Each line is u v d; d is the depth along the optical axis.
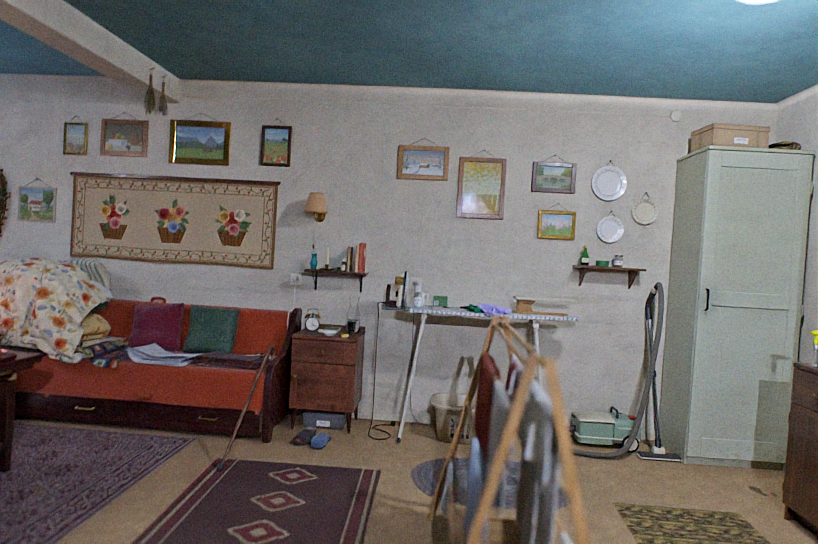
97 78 4.054
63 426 3.434
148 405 3.421
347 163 3.963
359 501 2.643
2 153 4.127
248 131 4.003
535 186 3.866
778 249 3.333
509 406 1.549
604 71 3.332
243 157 4.010
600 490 2.945
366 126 3.948
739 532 2.532
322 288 3.997
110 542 2.154
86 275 3.673
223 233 4.026
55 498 2.472
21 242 4.135
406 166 3.929
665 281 3.842
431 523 2.475
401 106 3.928
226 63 3.592
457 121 3.906
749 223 3.340
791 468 2.651
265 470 2.944
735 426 3.375
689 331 3.461
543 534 1.644
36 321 3.406
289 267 4.009
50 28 2.684
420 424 3.930
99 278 3.879
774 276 3.338
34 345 3.384
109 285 3.914
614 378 3.881
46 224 4.119
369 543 2.272
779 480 3.220
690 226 3.536
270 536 2.270
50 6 2.657
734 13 2.477
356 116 3.951
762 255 3.340
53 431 3.318
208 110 4.018
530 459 1.666
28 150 4.114
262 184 3.994
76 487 2.596
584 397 3.897
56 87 4.088
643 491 2.961
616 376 3.879
